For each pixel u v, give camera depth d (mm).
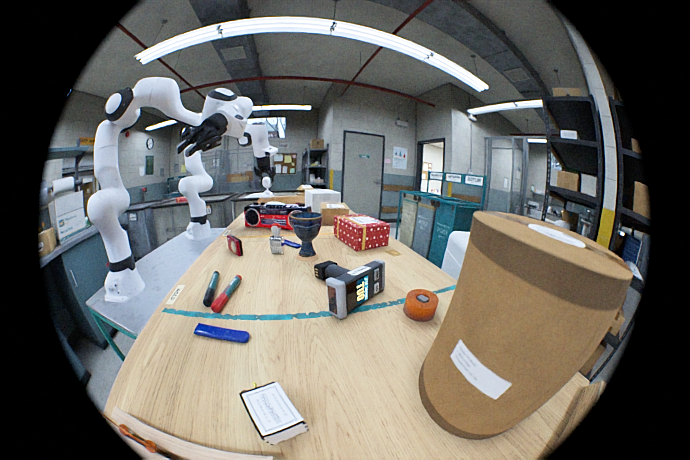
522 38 682
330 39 1936
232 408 135
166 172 4386
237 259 562
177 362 168
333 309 347
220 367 195
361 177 4219
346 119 3763
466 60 1830
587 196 449
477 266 136
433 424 127
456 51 1694
